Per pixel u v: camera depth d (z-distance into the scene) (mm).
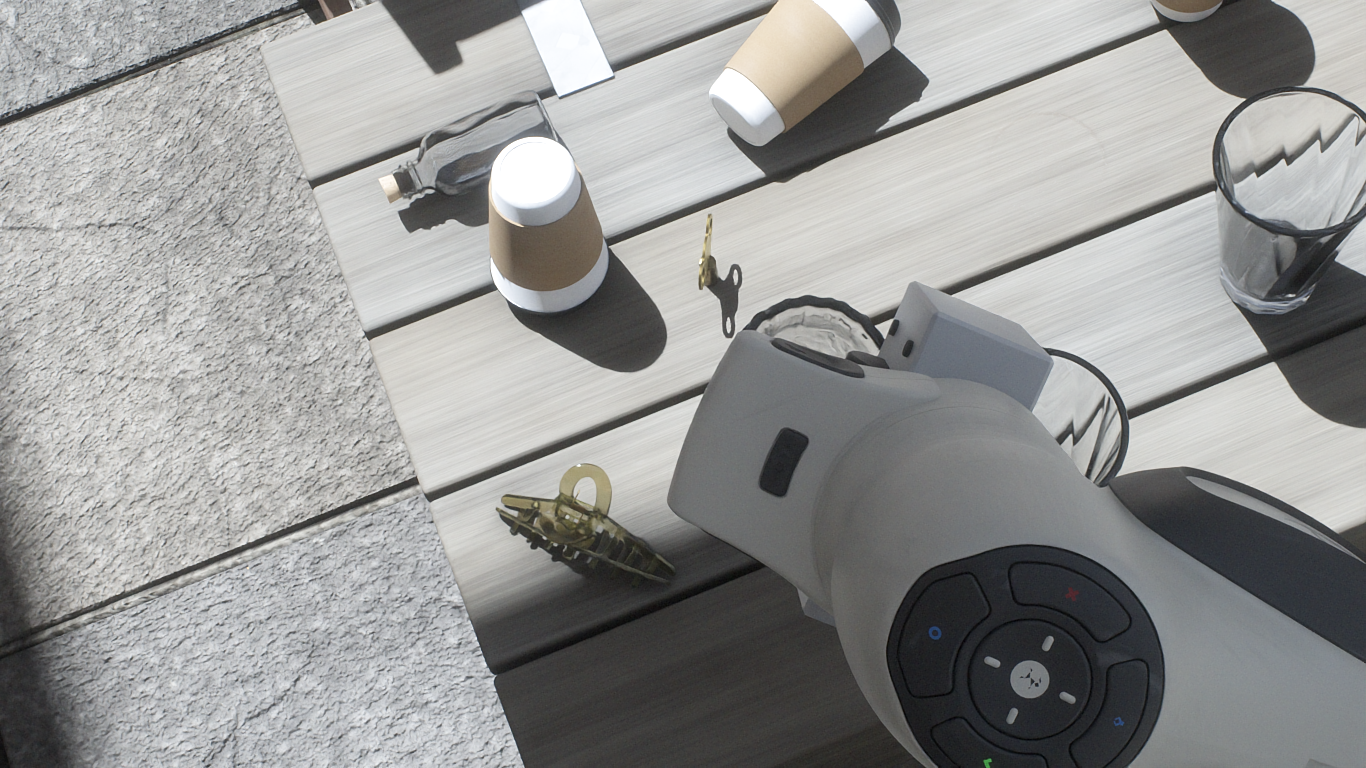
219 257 1968
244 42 2055
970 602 608
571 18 1385
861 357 826
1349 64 1329
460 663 1800
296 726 1791
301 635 1821
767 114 1303
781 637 1217
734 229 1319
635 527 1250
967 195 1315
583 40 1378
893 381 747
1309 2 1348
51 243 1987
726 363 750
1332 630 645
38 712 1814
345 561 1844
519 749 1206
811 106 1316
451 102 1370
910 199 1317
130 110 2036
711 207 1327
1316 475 1229
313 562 1846
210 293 1954
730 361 749
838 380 740
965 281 1296
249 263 1963
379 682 1799
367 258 1332
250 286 1953
